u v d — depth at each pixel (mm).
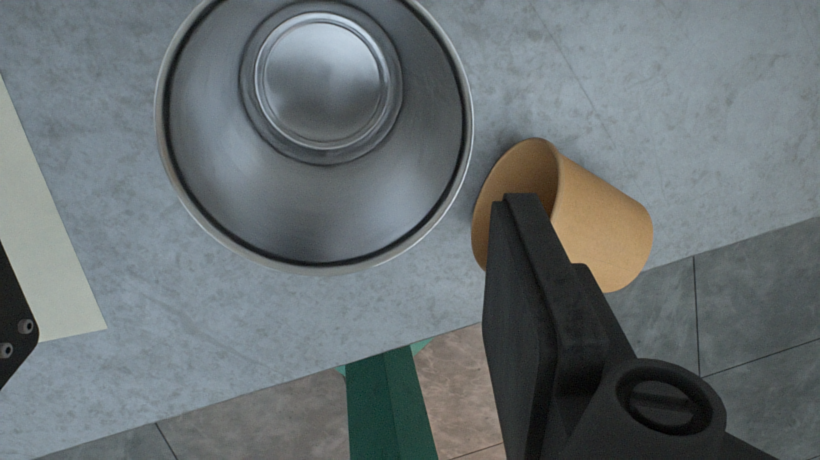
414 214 156
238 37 187
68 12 211
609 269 235
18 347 98
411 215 157
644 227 239
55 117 224
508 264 79
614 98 259
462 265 279
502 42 241
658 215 286
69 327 258
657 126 268
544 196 270
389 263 272
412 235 148
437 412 1594
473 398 1595
